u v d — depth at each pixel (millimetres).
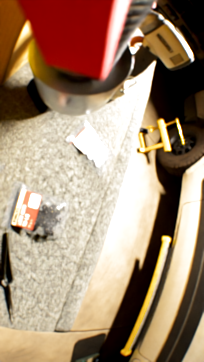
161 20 172
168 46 207
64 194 274
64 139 289
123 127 408
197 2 1945
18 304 183
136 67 281
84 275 269
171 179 2308
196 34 2710
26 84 247
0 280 177
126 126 418
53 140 274
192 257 1019
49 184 258
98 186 326
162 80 2944
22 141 236
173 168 1739
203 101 1806
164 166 1872
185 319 728
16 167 226
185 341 605
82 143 309
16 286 190
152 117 2216
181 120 2064
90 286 1151
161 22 174
